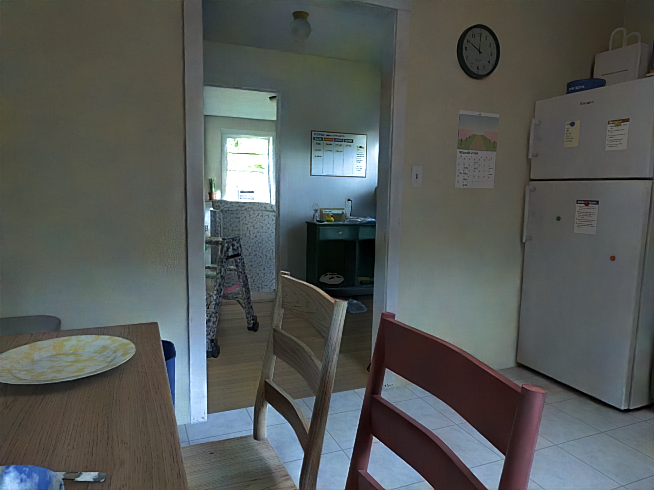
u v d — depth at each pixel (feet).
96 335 3.446
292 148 14.495
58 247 6.139
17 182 5.872
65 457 2.033
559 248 8.562
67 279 6.227
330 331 2.960
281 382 8.675
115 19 6.078
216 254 15.550
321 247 15.194
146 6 6.201
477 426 1.974
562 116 8.423
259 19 11.427
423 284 8.526
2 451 2.069
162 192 6.564
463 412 2.083
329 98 14.773
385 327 2.647
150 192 6.502
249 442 3.953
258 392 3.965
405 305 8.426
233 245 10.634
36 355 3.139
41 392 2.661
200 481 3.417
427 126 8.148
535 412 1.659
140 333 3.758
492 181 8.856
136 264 6.544
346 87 14.955
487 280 9.117
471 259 8.896
